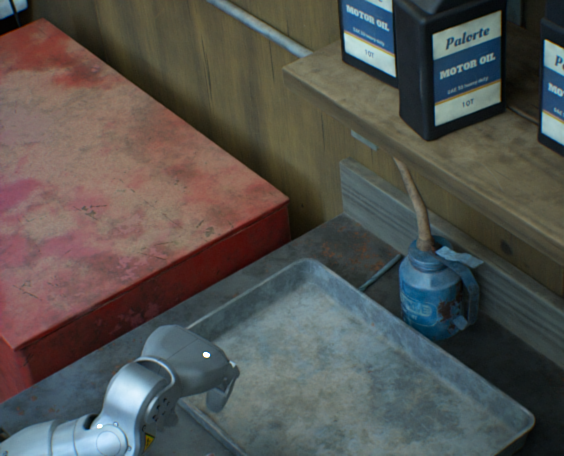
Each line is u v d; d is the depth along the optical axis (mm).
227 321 1943
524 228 1340
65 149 2332
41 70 2539
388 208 2021
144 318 2099
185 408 1826
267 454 1767
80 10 2704
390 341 1902
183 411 1842
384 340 1908
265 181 2209
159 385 1336
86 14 2688
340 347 1907
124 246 2113
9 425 1852
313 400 1833
